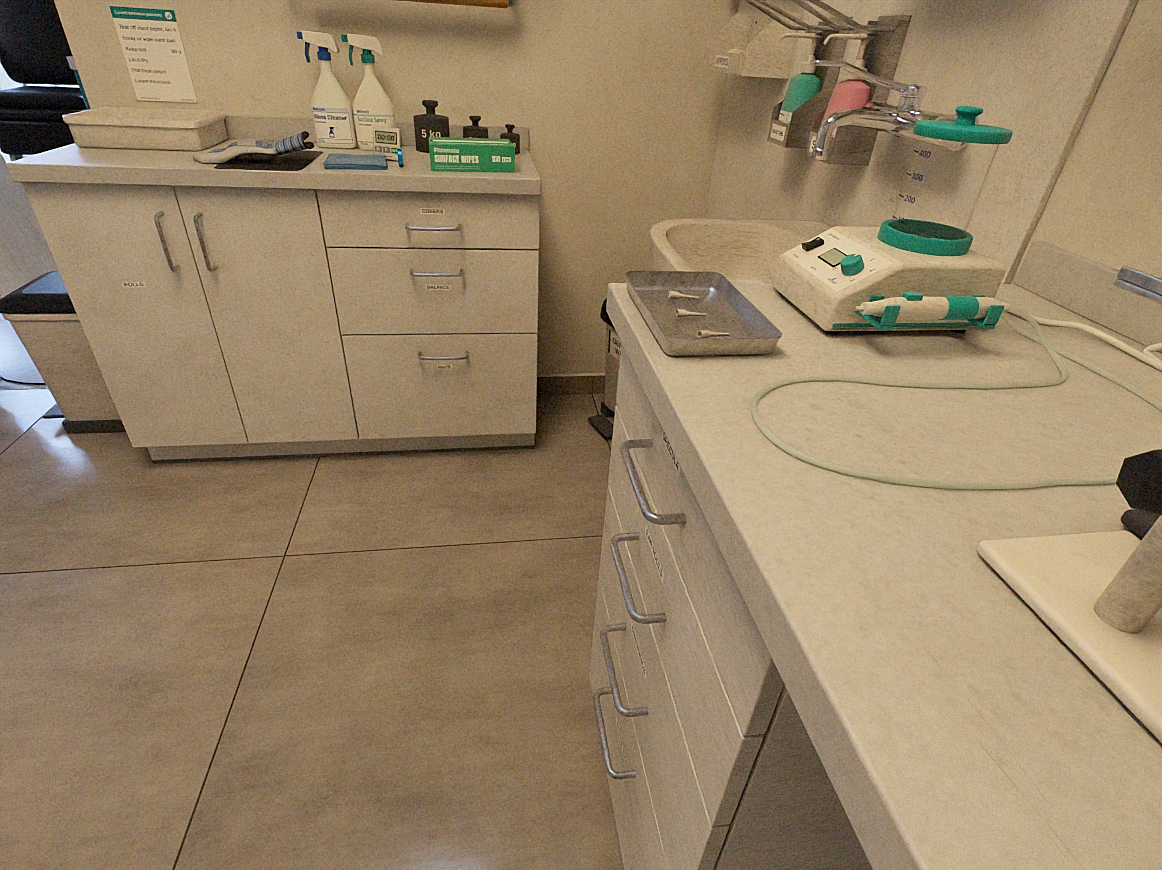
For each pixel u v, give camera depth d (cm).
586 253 206.6
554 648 137.6
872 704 29.0
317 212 147.9
